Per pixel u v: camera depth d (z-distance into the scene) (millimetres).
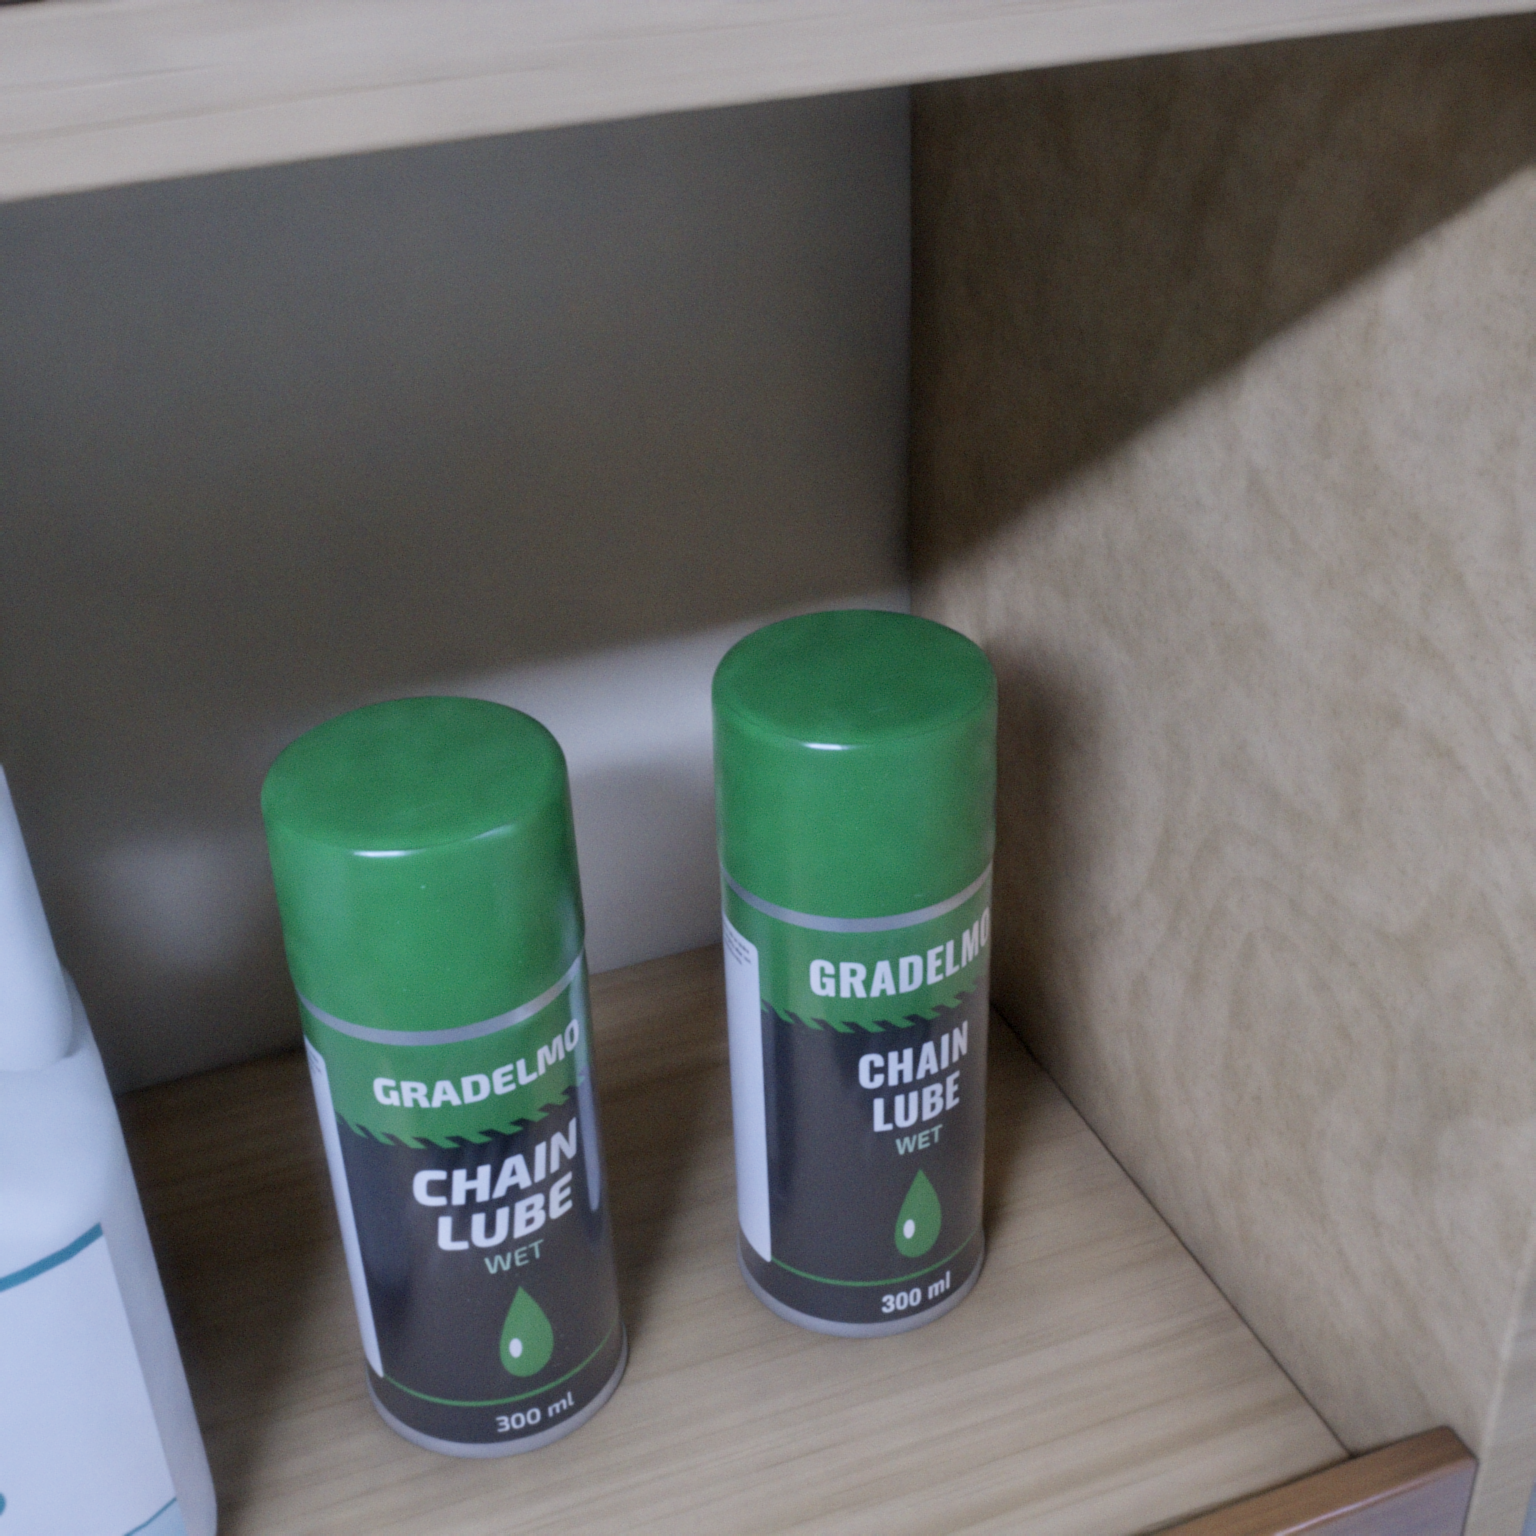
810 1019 482
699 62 236
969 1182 525
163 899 604
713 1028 642
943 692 458
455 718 454
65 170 217
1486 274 361
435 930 423
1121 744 531
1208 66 428
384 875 415
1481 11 271
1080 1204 571
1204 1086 528
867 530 632
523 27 227
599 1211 492
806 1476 495
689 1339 533
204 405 539
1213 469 461
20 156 214
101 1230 411
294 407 548
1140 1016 554
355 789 431
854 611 492
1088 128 479
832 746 444
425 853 414
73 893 592
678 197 560
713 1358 528
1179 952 526
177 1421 450
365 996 432
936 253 571
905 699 456
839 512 625
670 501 603
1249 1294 529
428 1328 482
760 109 556
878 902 463
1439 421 383
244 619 572
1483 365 368
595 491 592
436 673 601
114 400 530
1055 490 535
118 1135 427
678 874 667
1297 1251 501
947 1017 488
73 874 589
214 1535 476
